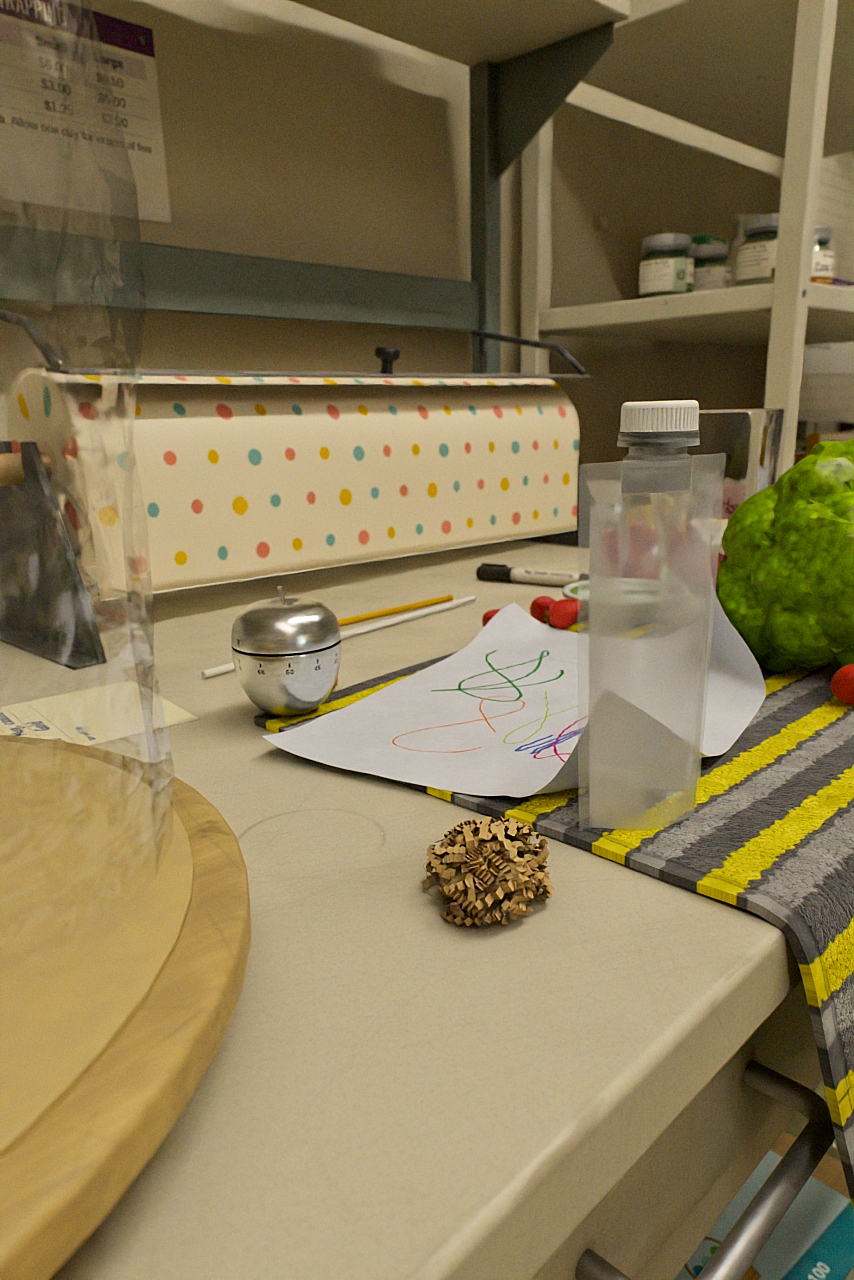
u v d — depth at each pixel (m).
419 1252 0.193
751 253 1.130
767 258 1.121
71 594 0.658
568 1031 0.259
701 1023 0.267
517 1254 0.211
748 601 0.550
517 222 1.308
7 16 0.800
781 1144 1.101
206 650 0.680
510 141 1.143
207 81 0.940
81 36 0.845
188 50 0.921
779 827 0.366
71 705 0.558
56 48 0.832
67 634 0.677
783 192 1.023
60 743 0.387
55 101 0.838
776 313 1.053
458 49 1.088
